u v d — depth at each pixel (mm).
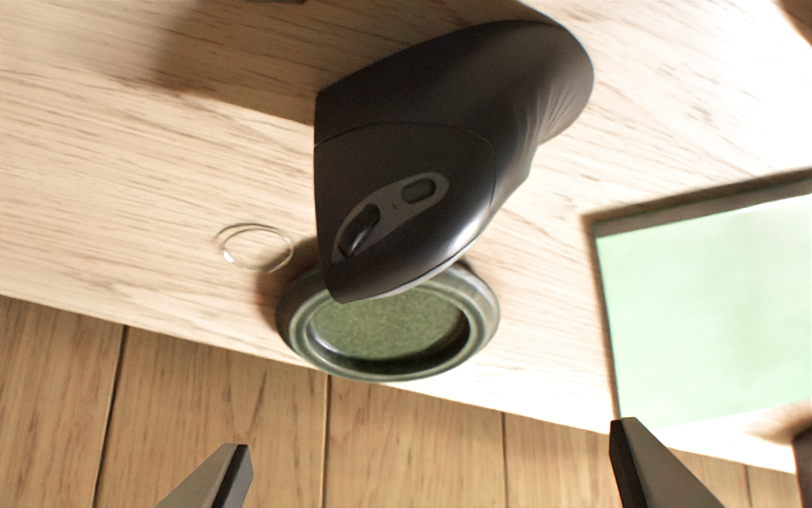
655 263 373
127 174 388
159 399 514
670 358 439
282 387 539
